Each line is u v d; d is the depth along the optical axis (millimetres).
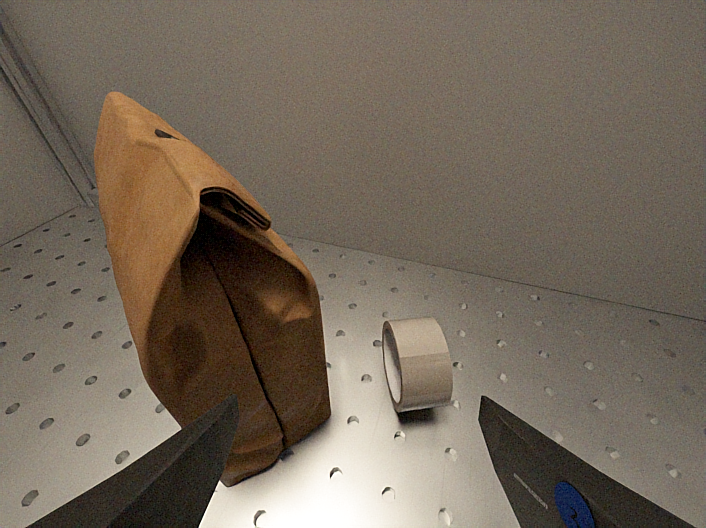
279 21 373
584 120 342
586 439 325
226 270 196
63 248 560
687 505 283
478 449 317
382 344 379
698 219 367
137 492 65
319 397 297
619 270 435
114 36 450
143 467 72
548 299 473
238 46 405
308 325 227
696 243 384
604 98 325
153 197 162
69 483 293
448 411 346
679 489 292
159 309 148
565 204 403
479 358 396
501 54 329
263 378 230
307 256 546
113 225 197
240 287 194
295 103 429
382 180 461
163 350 171
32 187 588
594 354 401
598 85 320
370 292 482
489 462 308
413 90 375
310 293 210
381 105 397
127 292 186
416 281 500
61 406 347
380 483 295
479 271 508
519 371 382
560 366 388
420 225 489
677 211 369
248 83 432
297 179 506
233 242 192
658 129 327
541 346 410
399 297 474
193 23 405
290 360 236
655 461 310
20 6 466
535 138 367
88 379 374
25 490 289
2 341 411
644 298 449
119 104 233
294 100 427
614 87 317
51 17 462
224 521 273
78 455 311
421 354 296
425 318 334
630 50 297
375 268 523
